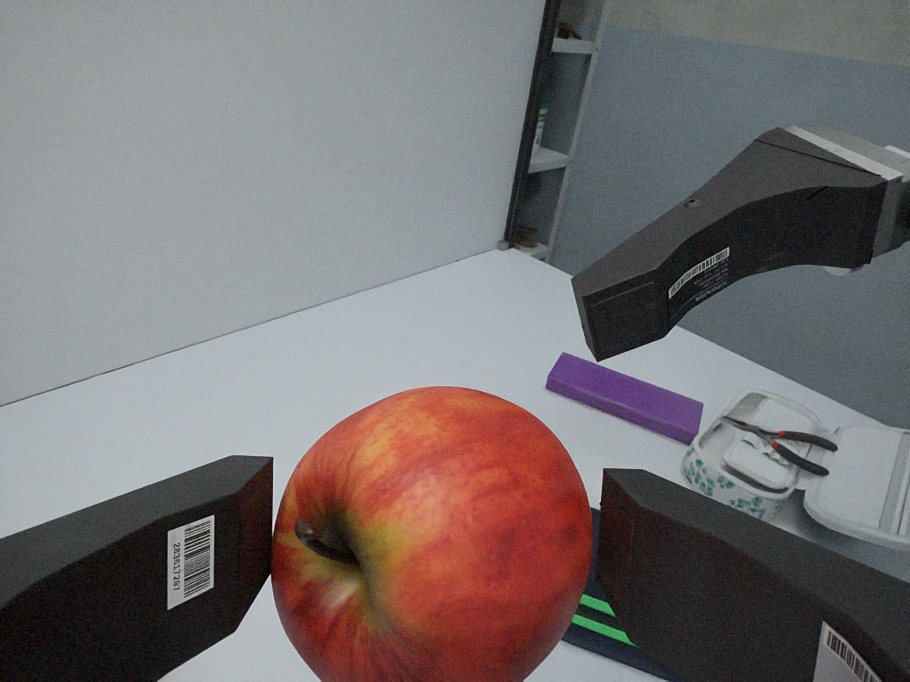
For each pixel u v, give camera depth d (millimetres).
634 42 1581
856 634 57
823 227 136
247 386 665
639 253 135
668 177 1640
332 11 643
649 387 716
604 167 1785
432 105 823
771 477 571
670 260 132
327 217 783
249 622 424
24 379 595
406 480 84
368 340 782
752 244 143
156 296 657
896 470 555
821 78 1291
